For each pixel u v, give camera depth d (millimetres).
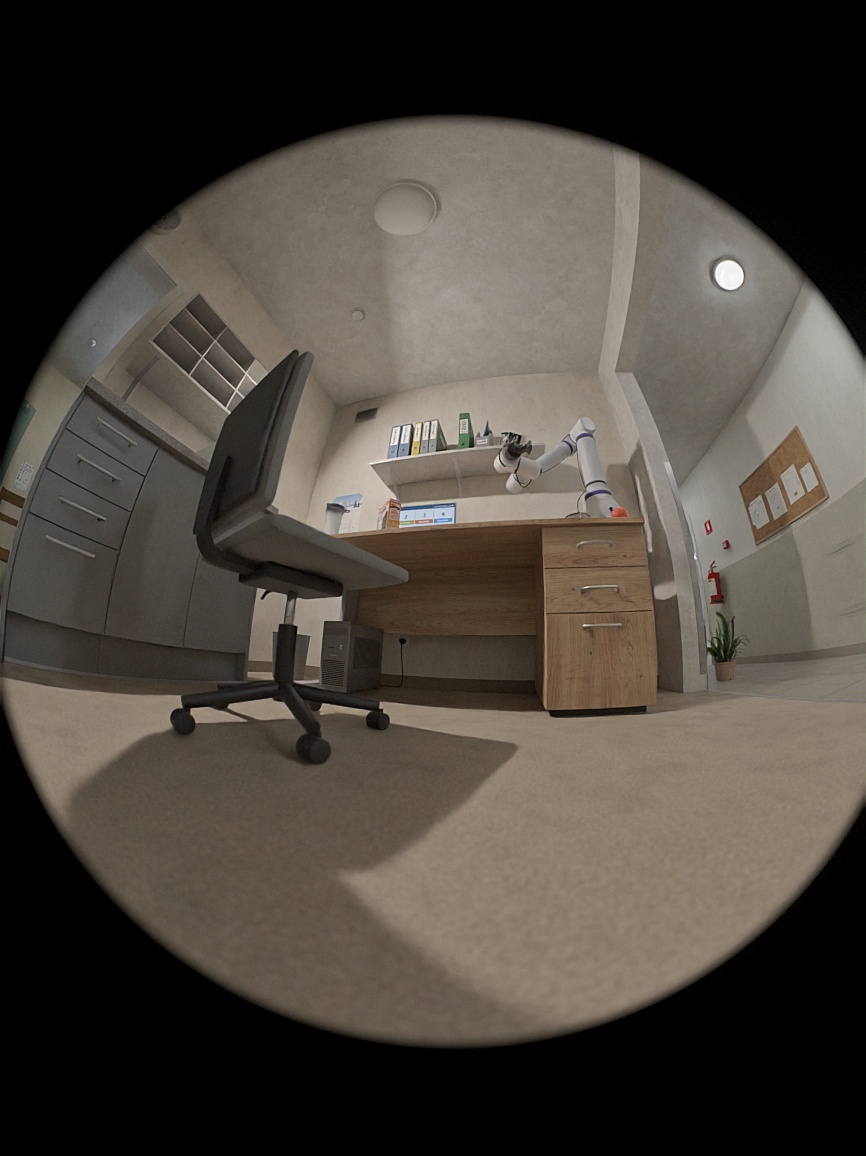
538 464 1427
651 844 200
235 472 504
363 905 144
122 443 552
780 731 369
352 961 82
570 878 178
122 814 122
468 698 1435
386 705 1126
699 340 1469
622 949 78
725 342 1365
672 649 1335
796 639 1510
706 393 1972
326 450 2515
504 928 125
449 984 71
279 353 1755
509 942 109
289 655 670
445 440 2139
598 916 121
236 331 1292
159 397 920
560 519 1079
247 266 1040
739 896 74
